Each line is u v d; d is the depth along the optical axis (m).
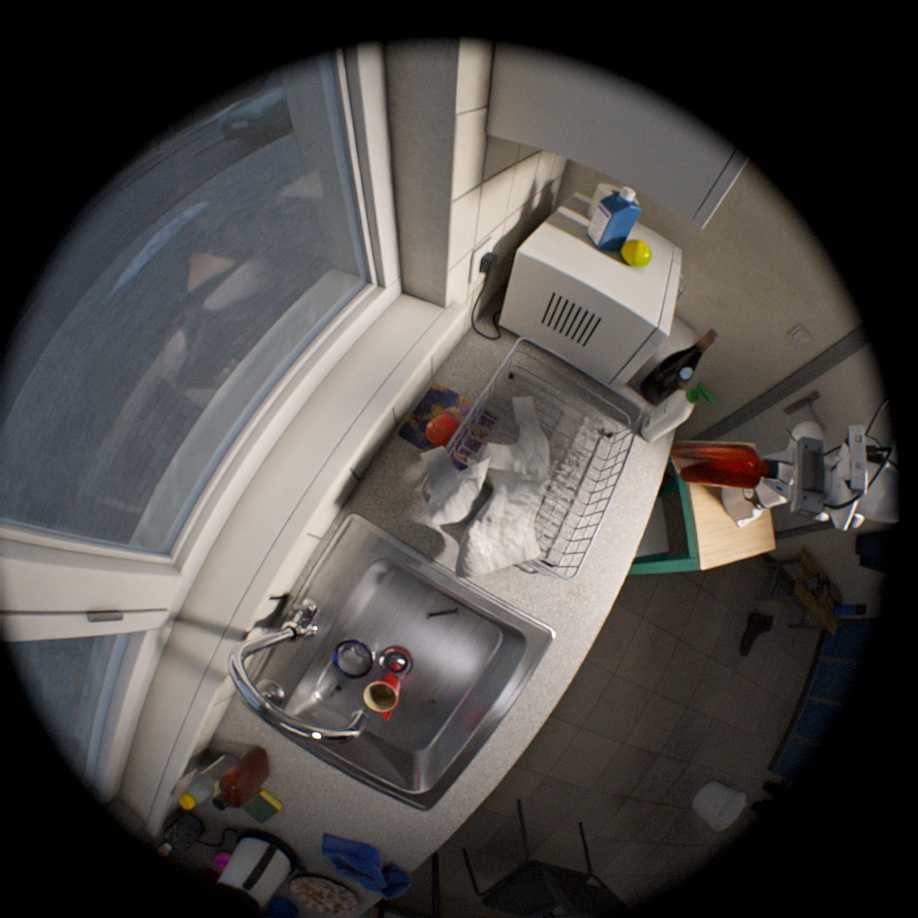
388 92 0.211
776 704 1.340
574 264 0.564
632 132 0.195
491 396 0.753
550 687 0.634
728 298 0.684
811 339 0.537
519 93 0.208
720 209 0.464
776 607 1.521
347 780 0.571
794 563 1.317
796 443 0.335
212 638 0.461
